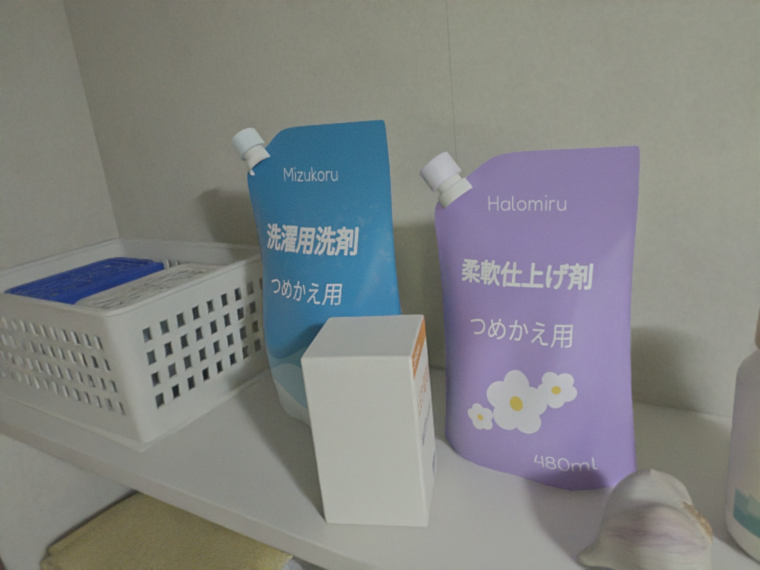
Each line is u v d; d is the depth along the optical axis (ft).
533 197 1.182
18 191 2.190
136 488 1.500
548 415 1.189
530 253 1.191
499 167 1.199
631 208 1.100
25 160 2.203
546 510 1.199
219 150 2.079
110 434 1.660
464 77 1.537
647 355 1.507
